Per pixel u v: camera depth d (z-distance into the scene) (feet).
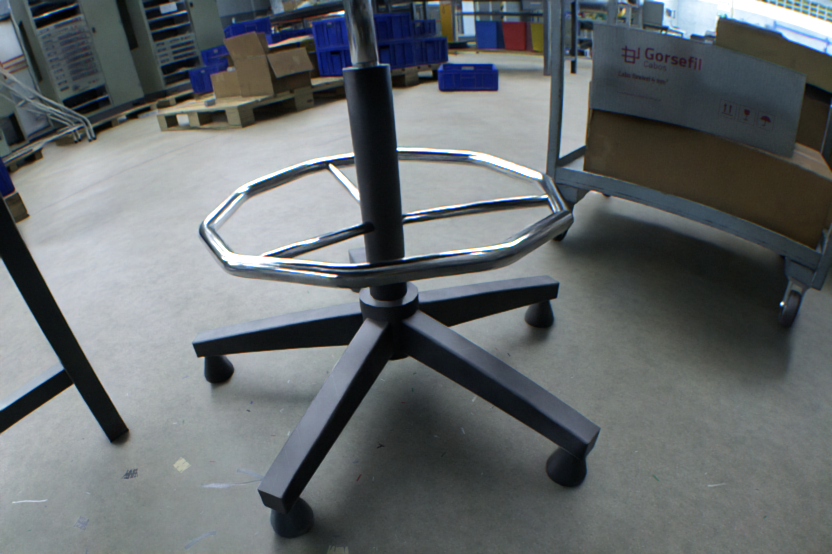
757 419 1.802
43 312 1.780
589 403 2.024
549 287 2.250
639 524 1.606
